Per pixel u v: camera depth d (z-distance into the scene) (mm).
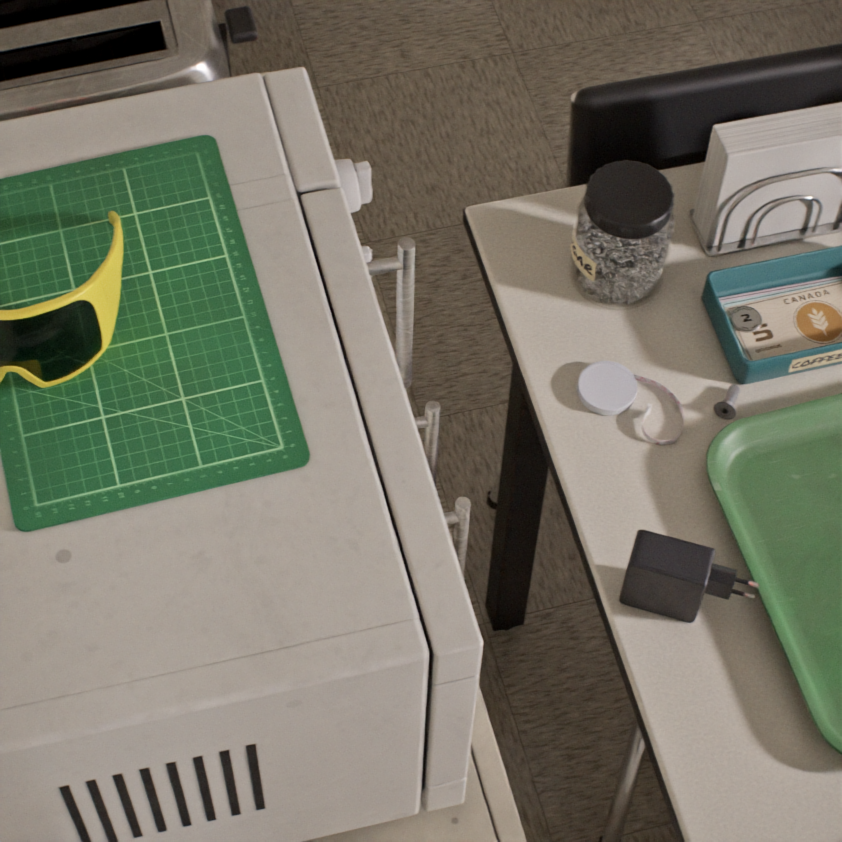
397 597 1037
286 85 1250
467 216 1638
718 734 1368
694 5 2818
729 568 1377
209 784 1094
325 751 1096
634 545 1383
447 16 2795
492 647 2220
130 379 1112
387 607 1033
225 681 1007
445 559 1053
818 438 1508
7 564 1044
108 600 1033
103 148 1215
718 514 1472
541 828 2095
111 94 1350
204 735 1032
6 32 1380
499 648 2219
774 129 1527
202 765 1066
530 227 1629
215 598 1035
